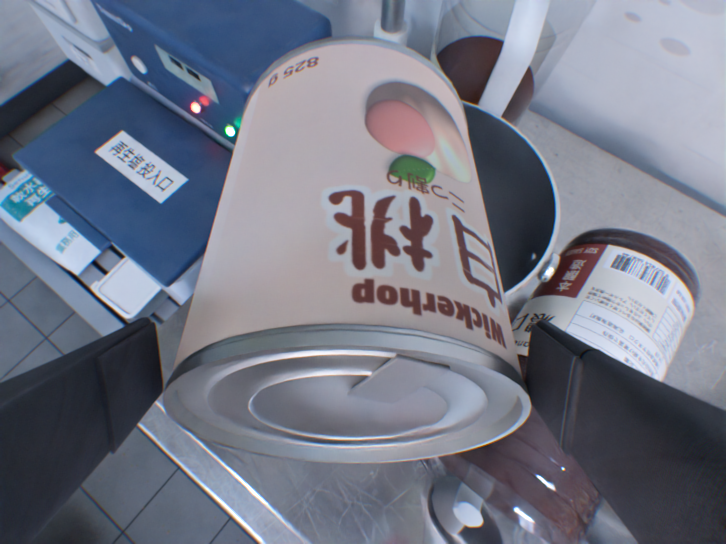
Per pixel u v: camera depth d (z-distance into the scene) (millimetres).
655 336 281
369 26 638
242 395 114
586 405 83
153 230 559
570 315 290
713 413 62
